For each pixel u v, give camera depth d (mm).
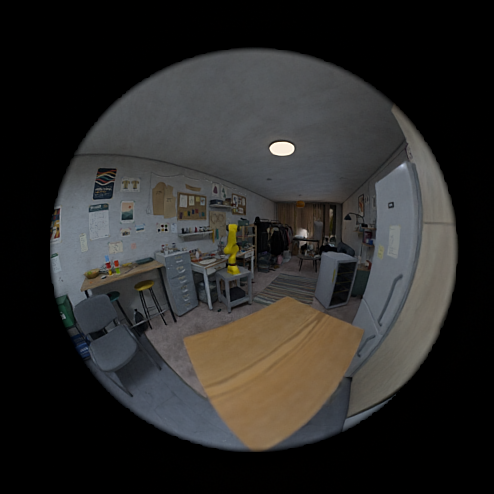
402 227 395
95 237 695
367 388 225
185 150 1224
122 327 601
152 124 539
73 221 364
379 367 268
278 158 1668
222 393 234
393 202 462
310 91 356
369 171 1344
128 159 842
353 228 3058
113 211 883
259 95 483
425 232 211
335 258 1651
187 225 2026
